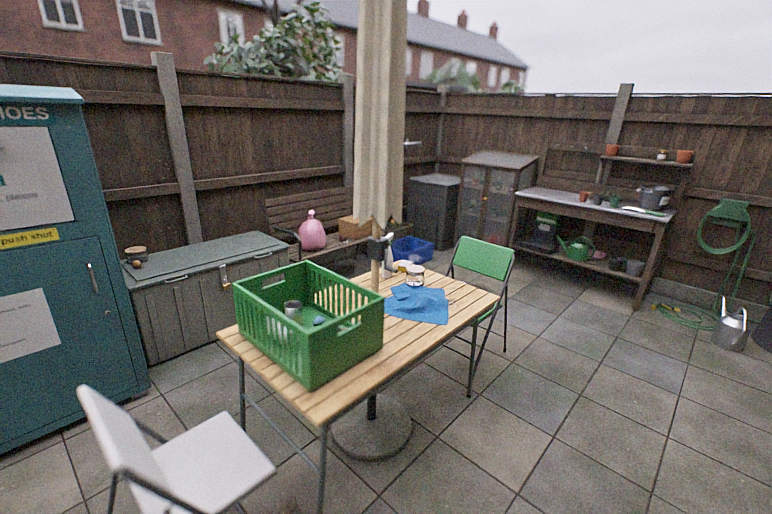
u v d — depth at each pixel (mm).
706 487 1794
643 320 3222
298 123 3380
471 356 2144
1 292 1609
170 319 2425
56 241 1695
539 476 1810
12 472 1741
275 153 3300
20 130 1514
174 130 2631
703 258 3399
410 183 4618
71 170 1664
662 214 3088
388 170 1465
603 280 3966
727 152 3140
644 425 2135
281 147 3322
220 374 2397
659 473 1853
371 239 1617
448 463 1856
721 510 1693
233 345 1505
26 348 1724
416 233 4739
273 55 4118
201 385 2300
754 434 2106
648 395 2362
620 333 3019
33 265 1660
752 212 3131
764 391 2443
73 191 1689
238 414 2097
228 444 1381
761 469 1899
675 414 2223
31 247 1643
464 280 3840
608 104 3614
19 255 1617
